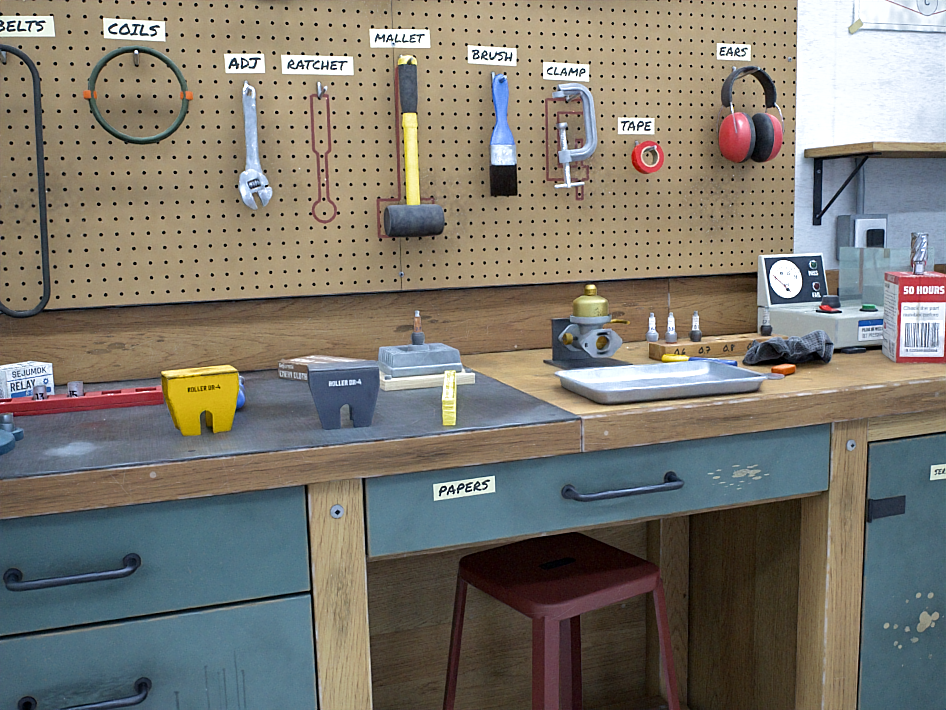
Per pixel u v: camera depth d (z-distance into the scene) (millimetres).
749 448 1373
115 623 1106
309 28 1635
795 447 1401
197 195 1609
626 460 1306
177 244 1608
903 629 1521
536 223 1823
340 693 1209
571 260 1857
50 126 1519
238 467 1104
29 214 1525
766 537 1718
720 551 1865
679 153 1907
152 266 1599
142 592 1110
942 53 2164
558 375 1437
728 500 1372
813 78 2055
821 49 2052
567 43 1797
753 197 1979
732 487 1372
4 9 1475
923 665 1547
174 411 1178
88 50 1524
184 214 1606
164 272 1607
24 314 1494
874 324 1741
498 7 1743
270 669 1174
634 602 2007
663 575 1954
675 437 1299
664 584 1958
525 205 1810
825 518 1449
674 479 1314
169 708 1138
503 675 1924
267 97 1627
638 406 1303
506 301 1846
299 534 1165
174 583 1121
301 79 1642
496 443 1210
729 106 1863
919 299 1580
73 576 1045
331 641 1196
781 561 1680
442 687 1882
